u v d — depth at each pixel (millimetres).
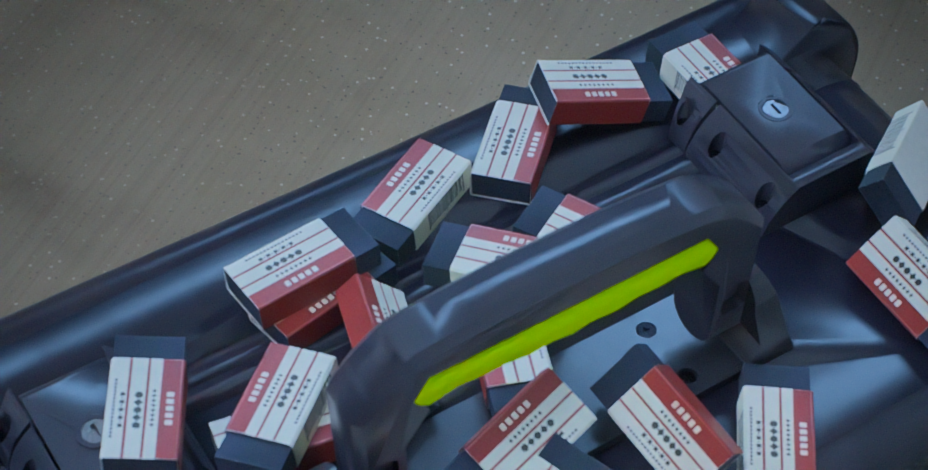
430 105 1093
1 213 1034
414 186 589
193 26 1137
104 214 1034
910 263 562
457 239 563
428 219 584
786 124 596
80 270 1007
